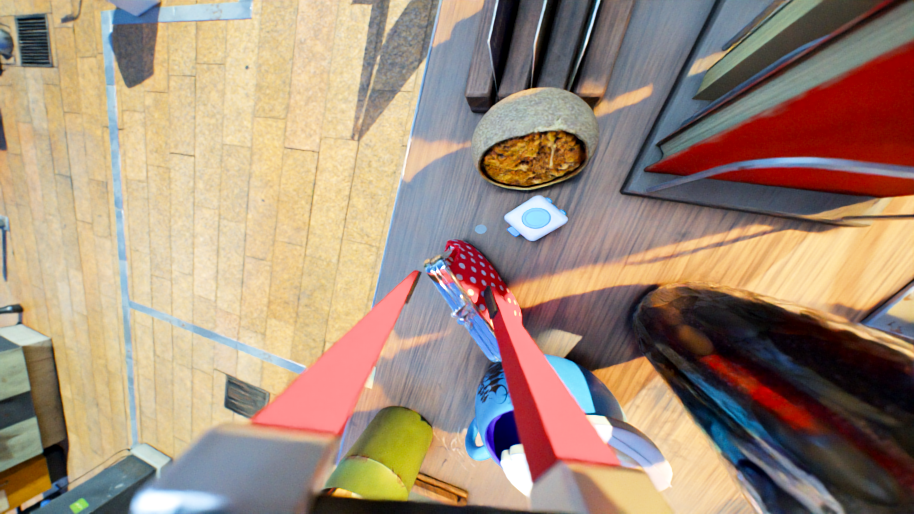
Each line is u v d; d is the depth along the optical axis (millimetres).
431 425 246
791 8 92
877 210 127
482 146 126
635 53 152
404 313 231
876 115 67
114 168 1482
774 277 152
